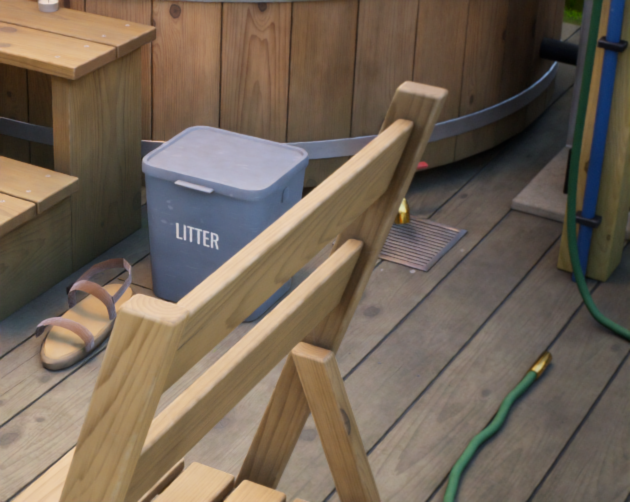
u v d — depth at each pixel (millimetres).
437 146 2964
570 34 3873
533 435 2211
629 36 2414
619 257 2679
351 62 2791
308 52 2766
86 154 2627
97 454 921
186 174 2447
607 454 2160
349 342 2468
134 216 2827
